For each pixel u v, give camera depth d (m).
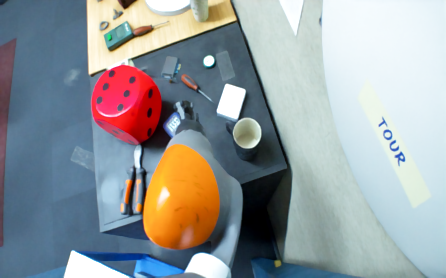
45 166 1.848
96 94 0.689
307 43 0.449
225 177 0.402
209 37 0.904
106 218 0.739
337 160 0.445
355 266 0.459
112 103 0.672
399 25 0.206
